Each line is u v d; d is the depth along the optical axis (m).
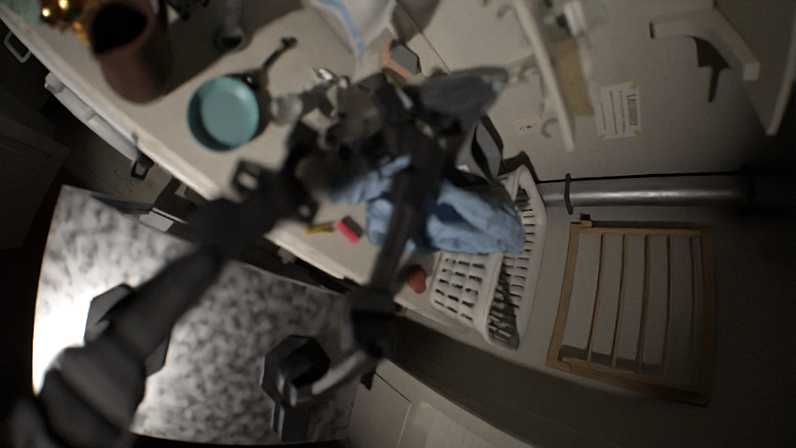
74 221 0.233
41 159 0.318
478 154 0.836
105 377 0.097
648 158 0.623
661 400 0.424
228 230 0.194
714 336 0.373
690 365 0.404
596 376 0.586
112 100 0.232
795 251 0.226
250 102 0.415
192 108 0.337
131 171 0.468
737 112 0.311
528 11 0.283
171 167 0.360
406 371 0.866
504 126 0.858
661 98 0.453
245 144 0.428
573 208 0.926
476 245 0.628
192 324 0.419
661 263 0.589
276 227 0.230
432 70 0.757
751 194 0.342
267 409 0.527
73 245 0.231
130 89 0.210
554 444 0.522
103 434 0.081
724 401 0.285
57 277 0.198
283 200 0.237
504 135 0.896
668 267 0.566
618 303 0.650
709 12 0.215
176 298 0.160
